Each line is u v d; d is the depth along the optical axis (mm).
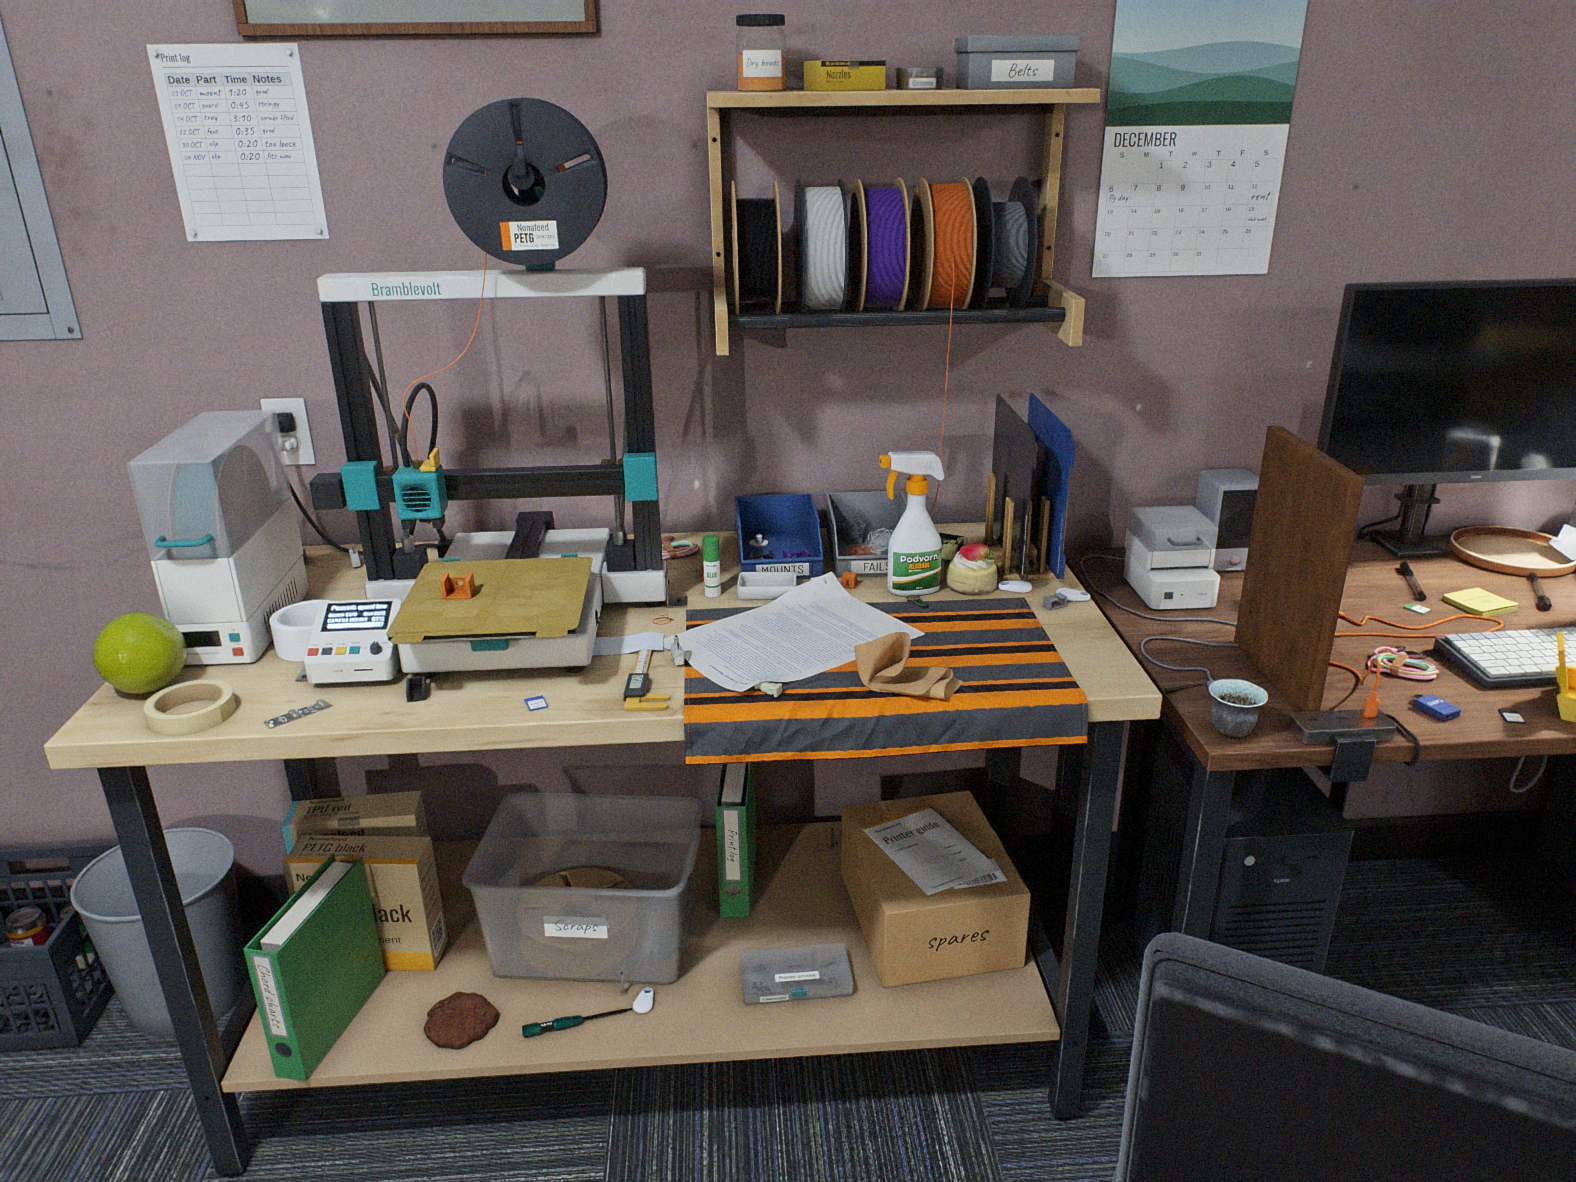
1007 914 1875
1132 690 1532
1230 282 1980
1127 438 2079
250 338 1900
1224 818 1593
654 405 1993
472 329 1920
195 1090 1718
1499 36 1853
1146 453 2093
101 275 1845
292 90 1759
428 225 1851
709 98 1608
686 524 2084
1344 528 1464
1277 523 1634
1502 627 1828
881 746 1501
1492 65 1870
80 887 2024
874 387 2008
